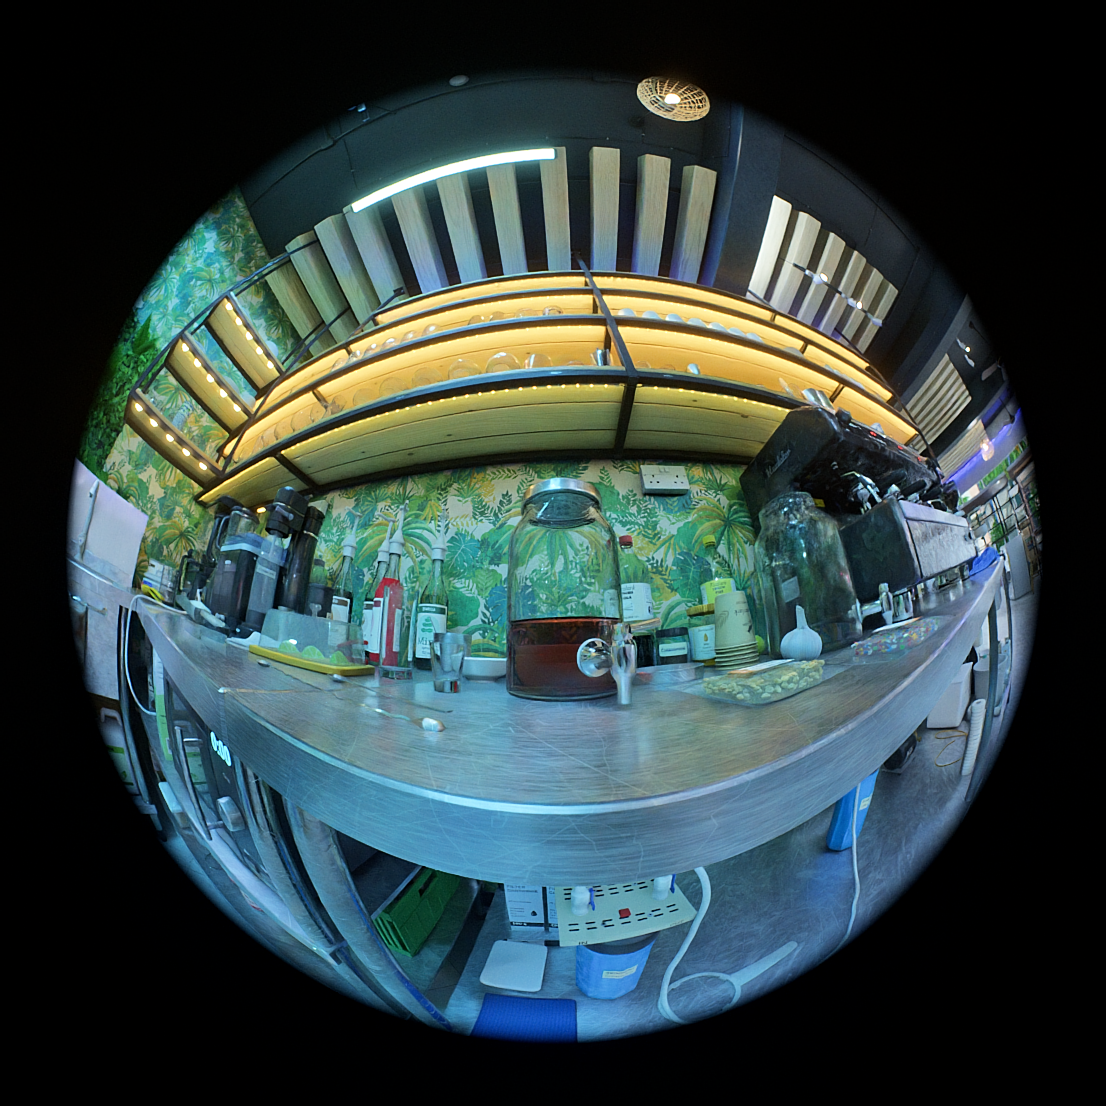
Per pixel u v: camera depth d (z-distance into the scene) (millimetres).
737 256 748
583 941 94
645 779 79
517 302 863
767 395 529
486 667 418
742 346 675
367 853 189
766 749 75
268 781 59
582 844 59
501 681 465
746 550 727
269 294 673
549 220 809
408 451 792
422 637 593
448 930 173
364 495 877
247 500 856
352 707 154
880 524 257
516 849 59
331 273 850
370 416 602
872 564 280
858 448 356
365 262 824
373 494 874
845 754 54
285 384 926
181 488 544
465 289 967
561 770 95
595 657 255
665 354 798
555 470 852
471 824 63
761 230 504
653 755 102
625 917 128
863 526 301
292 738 72
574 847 59
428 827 61
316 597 471
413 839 58
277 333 965
